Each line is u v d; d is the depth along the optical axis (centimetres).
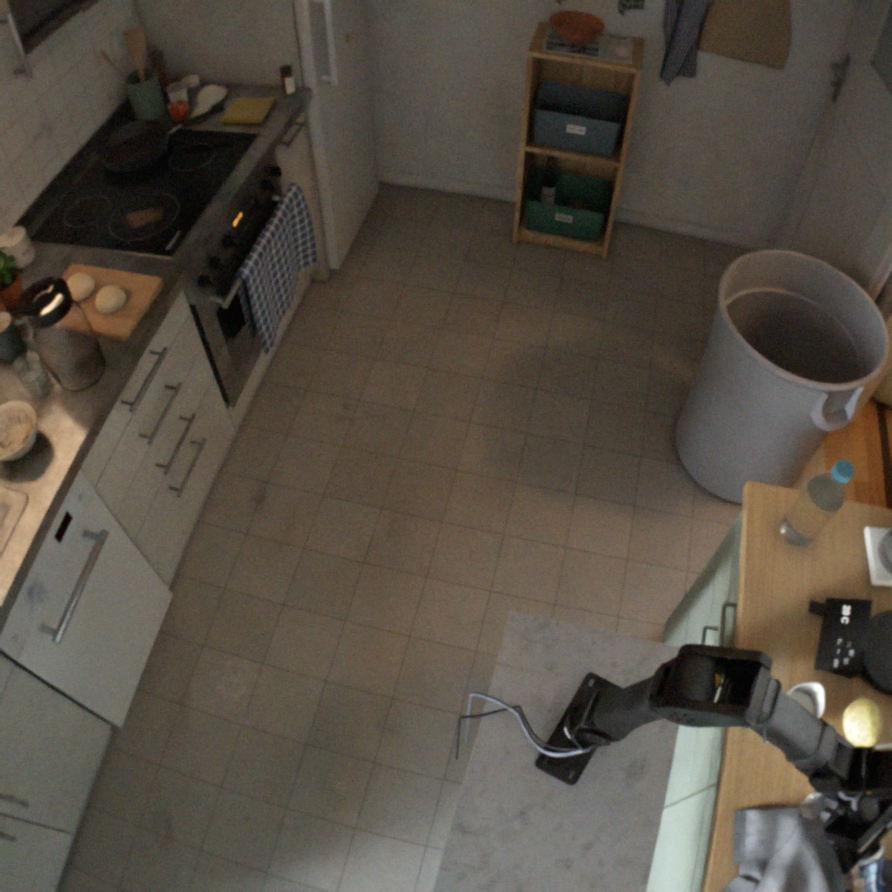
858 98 218.6
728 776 115.7
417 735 206.1
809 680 124.7
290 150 237.2
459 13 262.6
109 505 175.2
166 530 208.8
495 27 264.6
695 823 130.4
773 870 104.4
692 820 132.9
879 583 133.1
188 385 206.2
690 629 180.7
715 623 158.4
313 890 180.0
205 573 233.0
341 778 198.5
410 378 276.8
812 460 258.4
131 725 204.1
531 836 108.3
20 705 145.5
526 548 239.5
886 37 196.2
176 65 230.3
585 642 126.7
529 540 241.1
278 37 215.5
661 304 299.7
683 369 280.8
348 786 197.3
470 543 240.4
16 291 172.2
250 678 214.3
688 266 313.0
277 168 220.1
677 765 157.1
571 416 268.1
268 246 217.4
